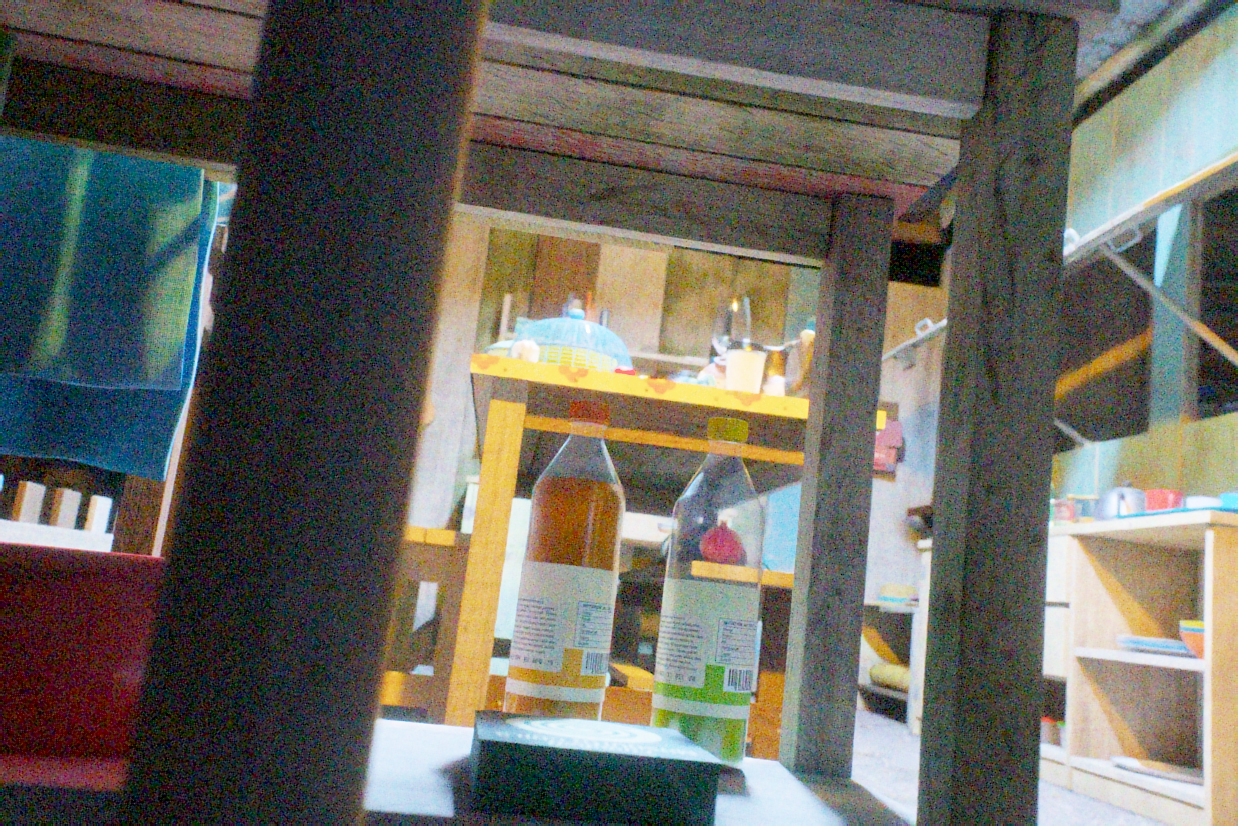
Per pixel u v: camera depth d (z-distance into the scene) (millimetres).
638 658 3508
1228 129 3319
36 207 985
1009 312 653
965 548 628
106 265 991
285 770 264
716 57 666
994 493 634
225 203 2305
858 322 970
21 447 999
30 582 591
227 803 258
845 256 977
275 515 269
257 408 275
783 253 993
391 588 290
